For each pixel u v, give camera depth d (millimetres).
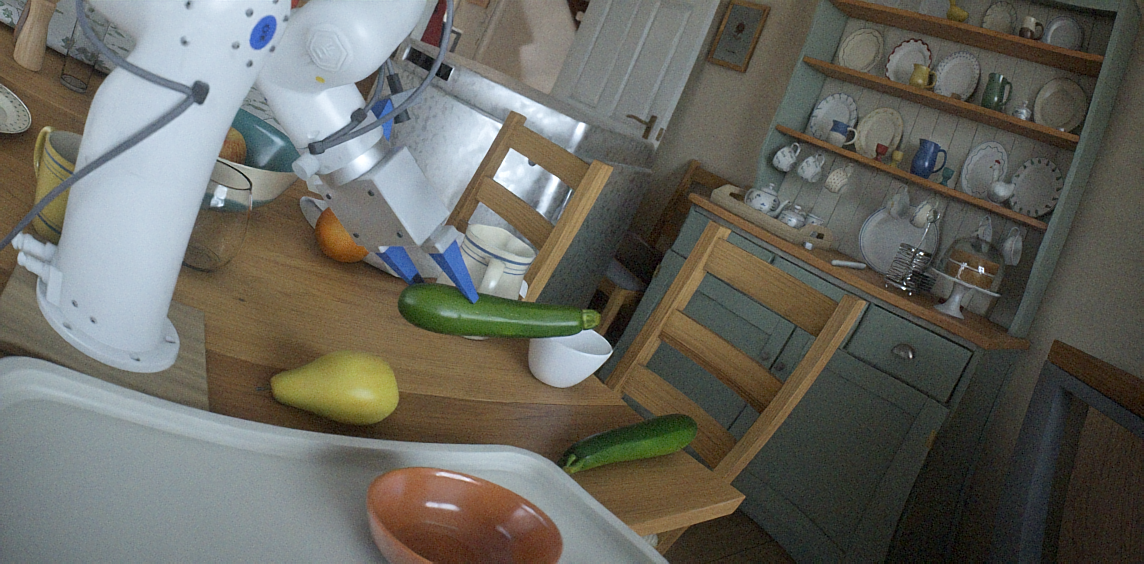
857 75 2246
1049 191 1504
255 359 518
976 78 1935
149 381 382
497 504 360
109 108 387
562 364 693
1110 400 663
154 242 397
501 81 2101
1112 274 1342
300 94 576
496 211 1606
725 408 1817
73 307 378
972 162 1829
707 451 882
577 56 3820
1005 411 1399
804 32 2786
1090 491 1237
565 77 3835
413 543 316
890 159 2170
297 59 551
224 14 389
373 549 303
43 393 292
